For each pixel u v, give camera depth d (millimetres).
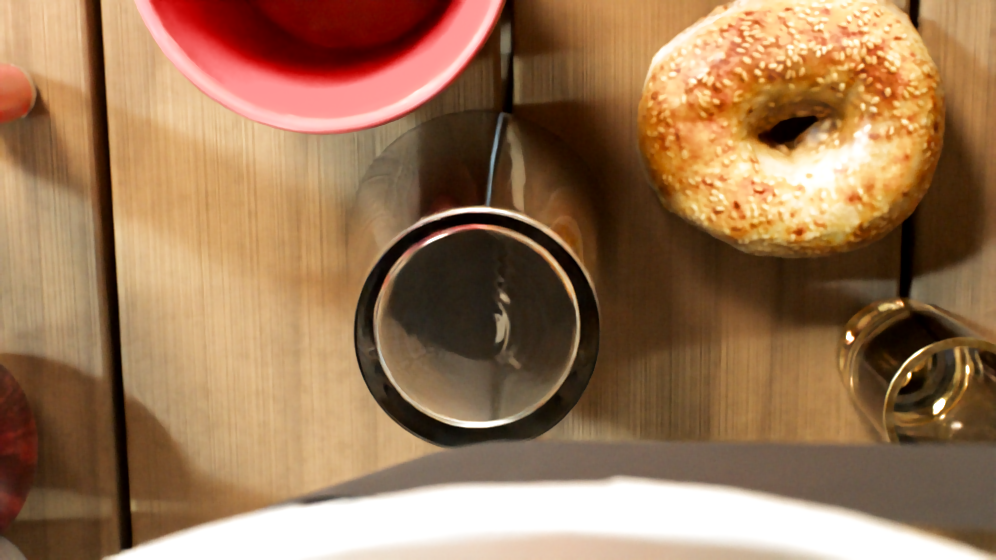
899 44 487
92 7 521
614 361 537
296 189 525
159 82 518
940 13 516
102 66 533
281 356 536
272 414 539
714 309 534
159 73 518
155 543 547
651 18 516
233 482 544
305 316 533
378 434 541
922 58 489
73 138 522
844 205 492
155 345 535
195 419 539
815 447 81
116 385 547
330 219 527
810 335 536
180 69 423
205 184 525
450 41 444
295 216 527
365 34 509
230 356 535
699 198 495
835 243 500
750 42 489
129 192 525
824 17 492
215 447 541
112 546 548
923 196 527
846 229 496
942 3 515
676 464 84
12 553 542
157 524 546
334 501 97
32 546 547
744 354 537
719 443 87
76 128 521
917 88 486
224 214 527
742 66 488
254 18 497
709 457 84
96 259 529
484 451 99
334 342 535
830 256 531
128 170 524
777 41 489
